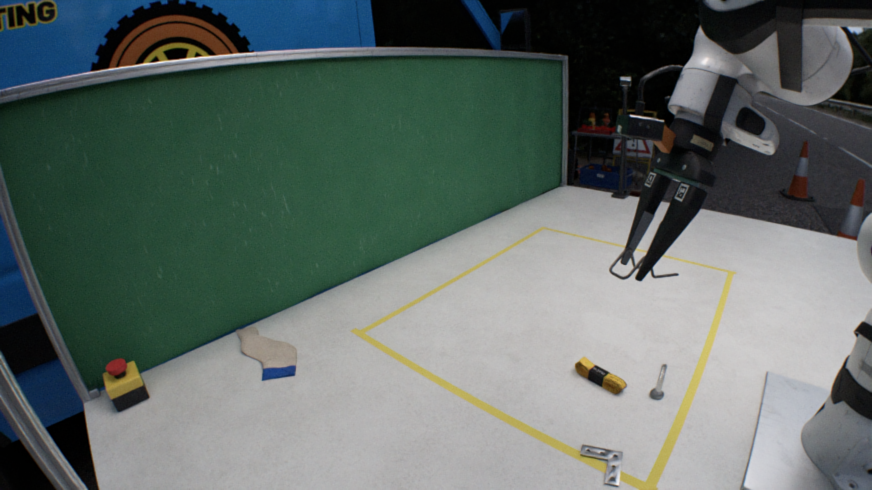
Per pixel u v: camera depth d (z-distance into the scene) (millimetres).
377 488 496
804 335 687
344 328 876
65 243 584
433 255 1220
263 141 842
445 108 1234
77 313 616
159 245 718
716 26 285
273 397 669
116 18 1022
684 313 828
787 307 790
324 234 1013
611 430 560
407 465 533
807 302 795
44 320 551
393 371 734
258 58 767
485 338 816
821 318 728
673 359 692
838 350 621
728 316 795
